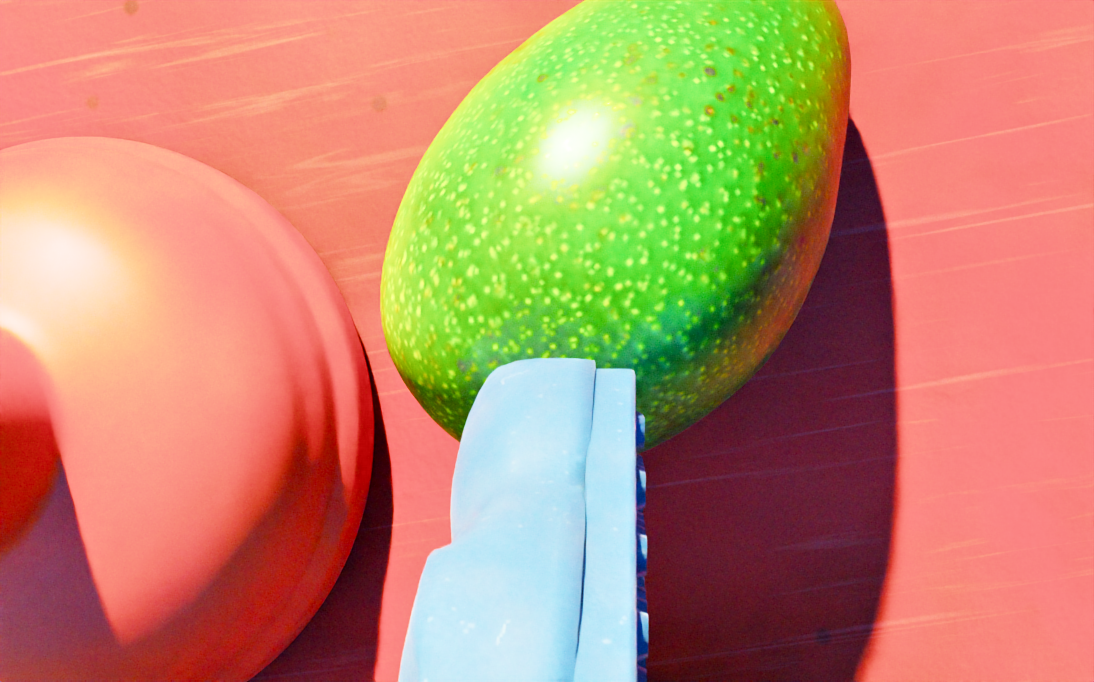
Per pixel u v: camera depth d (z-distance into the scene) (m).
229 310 0.184
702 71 0.157
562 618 0.072
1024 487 0.199
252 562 0.185
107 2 0.225
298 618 0.202
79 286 0.177
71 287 0.177
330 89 0.218
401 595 0.212
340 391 0.200
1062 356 0.199
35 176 0.188
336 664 0.213
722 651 0.204
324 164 0.218
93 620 0.176
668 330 0.153
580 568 0.076
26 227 0.181
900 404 0.202
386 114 0.216
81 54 0.225
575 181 0.151
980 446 0.200
